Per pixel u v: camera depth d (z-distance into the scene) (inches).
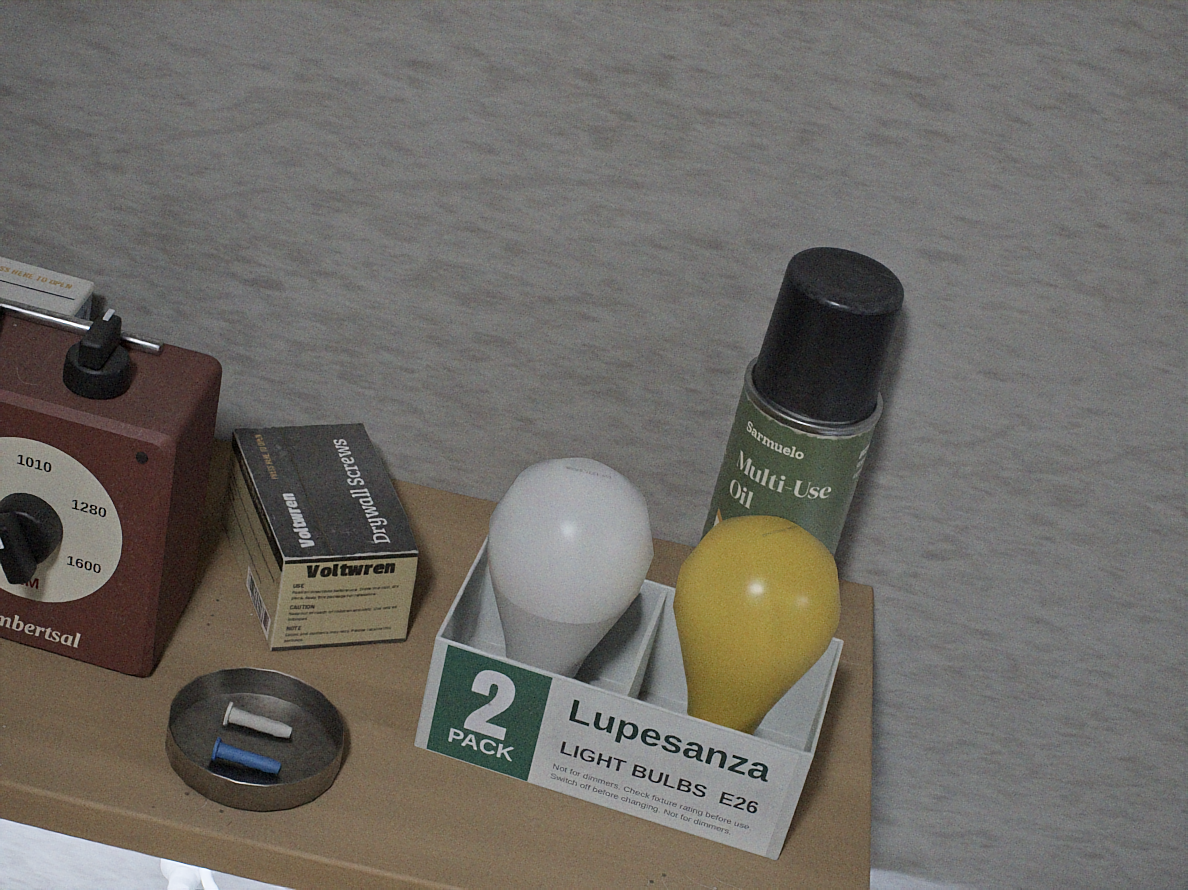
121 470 32.02
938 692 40.91
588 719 33.11
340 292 37.72
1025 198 35.67
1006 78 34.63
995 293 36.60
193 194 37.00
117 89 36.11
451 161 36.27
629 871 32.89
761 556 32.15
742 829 33.49
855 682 37.50
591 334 37.70
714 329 37.44
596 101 35.50
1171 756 41.22
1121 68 34.35
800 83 35.01
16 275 36.82
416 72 35.51
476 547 38.41
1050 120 34.92
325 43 35.38
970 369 37.38
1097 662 40.25
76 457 32.03
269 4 35.11
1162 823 42.08
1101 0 33.80
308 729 33.89
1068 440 37.91
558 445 38.90
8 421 31.90
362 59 35.47
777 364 34.92
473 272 37.30
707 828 33.63
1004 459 38.22
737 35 34.69
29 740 32.50
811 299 34.13
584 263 37.02
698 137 35.66
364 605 35.26
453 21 35.00
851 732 36.43
